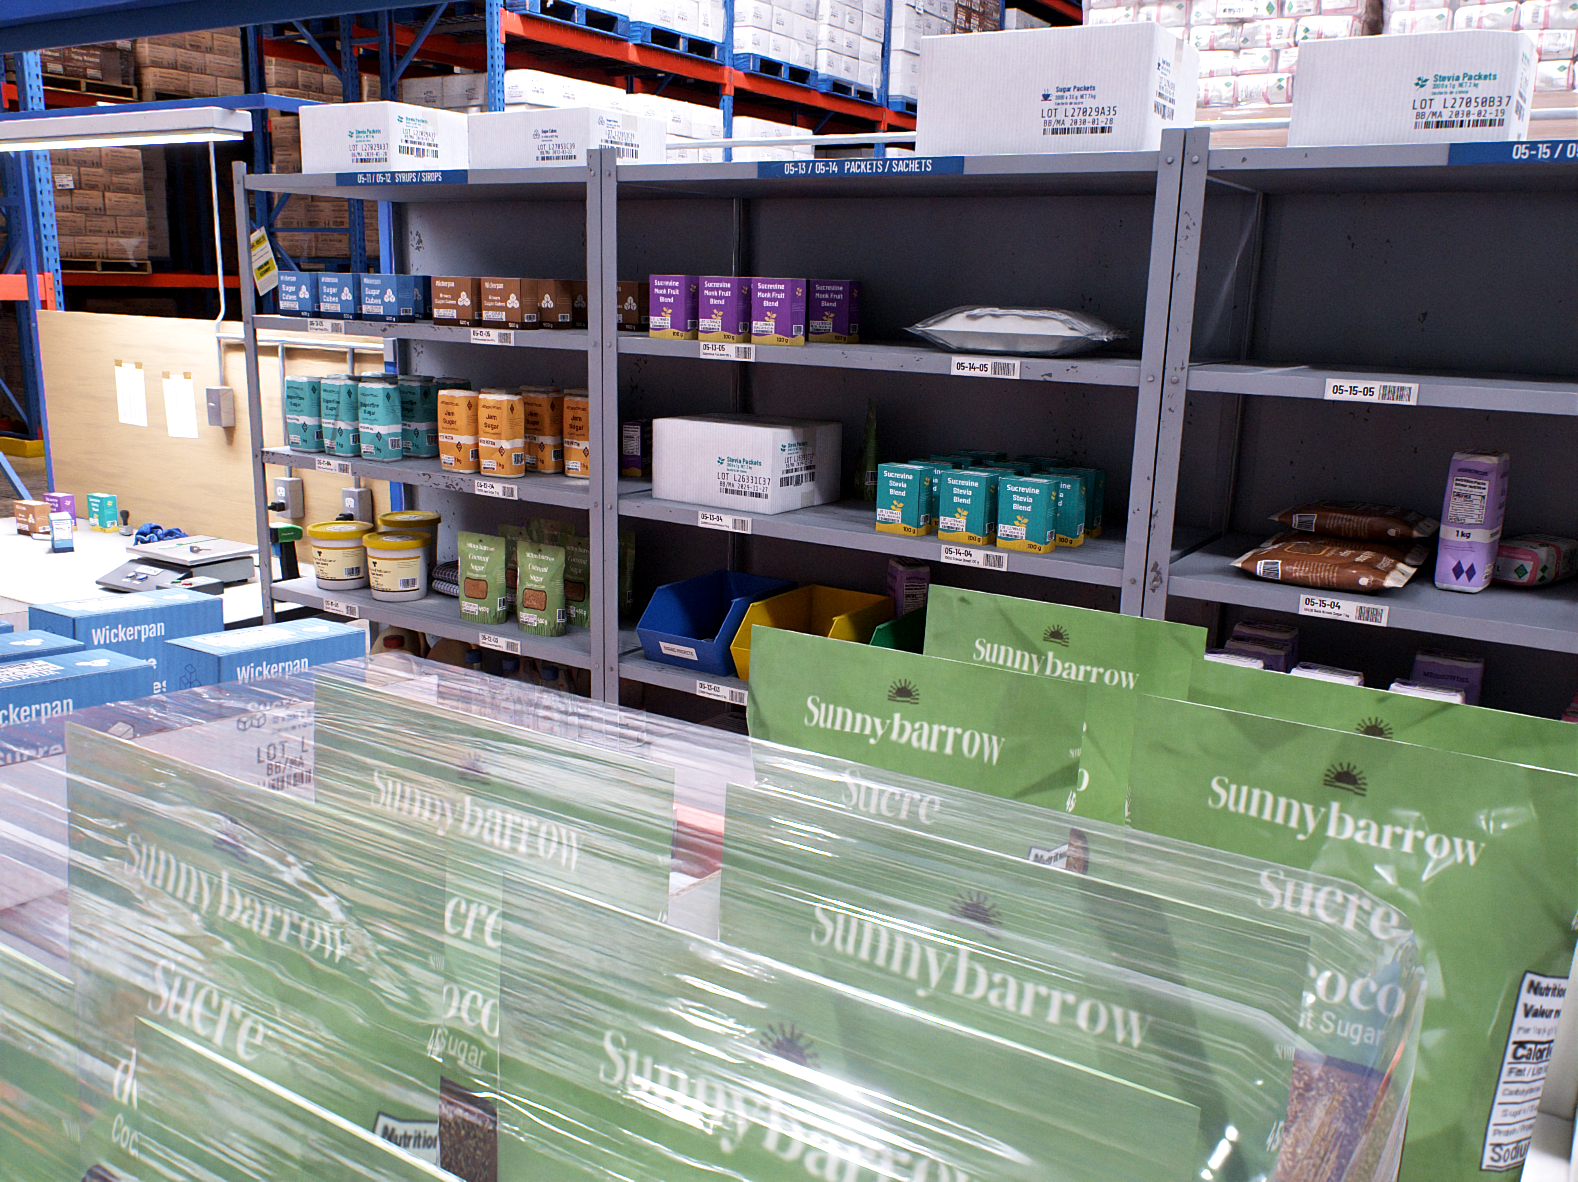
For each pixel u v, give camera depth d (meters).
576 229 3.229
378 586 3.203
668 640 2.705
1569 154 1.719
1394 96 1.914
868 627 2.665
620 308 2.912
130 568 3.657
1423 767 0.414
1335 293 2.352
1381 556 2.078
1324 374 2.022
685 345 2.520
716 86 11.850
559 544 3.065
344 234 9.708
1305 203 2.351
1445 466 2.309
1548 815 0.397
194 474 4.239
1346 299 2.344
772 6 10.806
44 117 3.706
